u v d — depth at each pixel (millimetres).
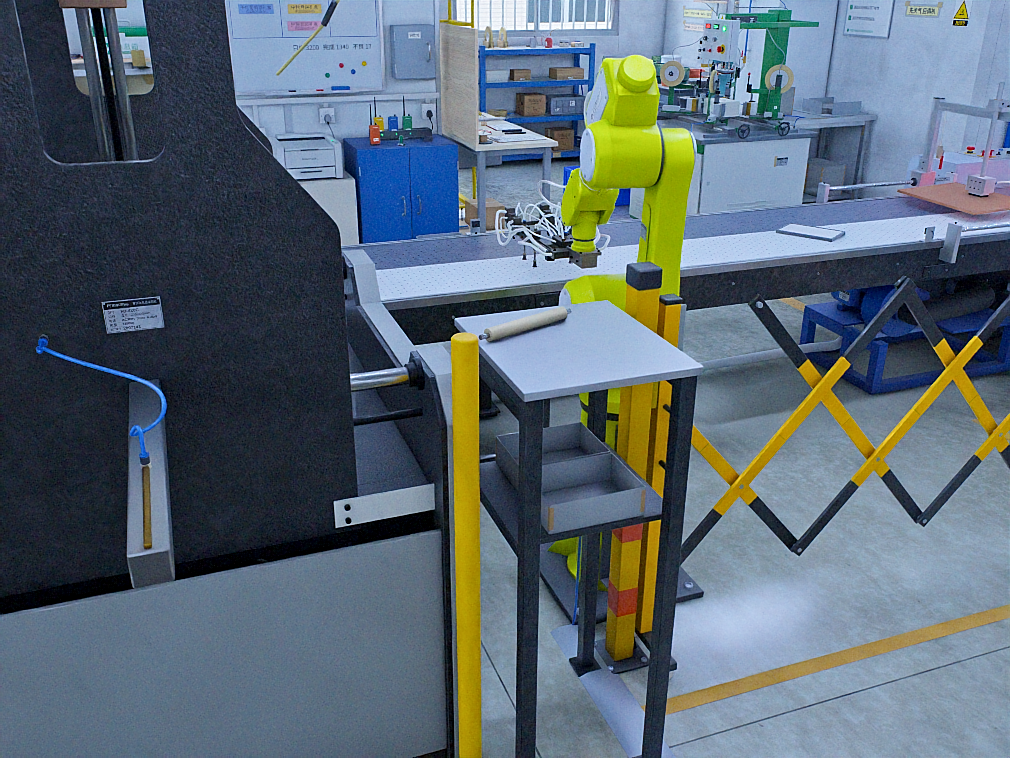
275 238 1576
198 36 1419
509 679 2529
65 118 2217
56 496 1613
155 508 1207
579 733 2351
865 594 2886
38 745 1729
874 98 7027
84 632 1675
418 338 3065
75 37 4927
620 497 1930
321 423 1737
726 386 4342
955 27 6245
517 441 2180
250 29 5192
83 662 1697
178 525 1714
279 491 1760
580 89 9645
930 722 2393
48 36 2142
